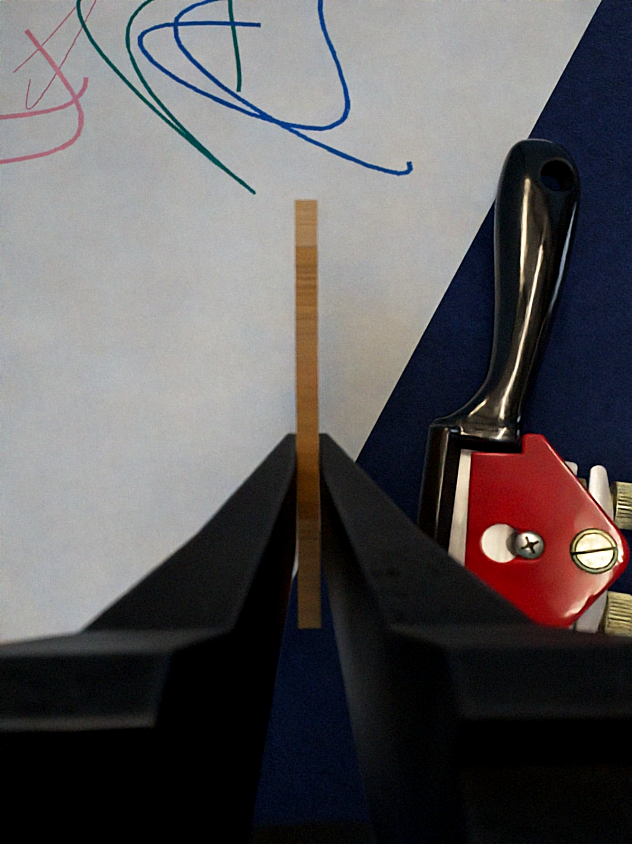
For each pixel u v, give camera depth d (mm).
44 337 234
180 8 250
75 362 231
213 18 248
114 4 253
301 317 118
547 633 63
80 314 234
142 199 239
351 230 228
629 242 218
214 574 82
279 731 204
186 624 73
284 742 204
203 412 223
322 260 228
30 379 232
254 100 240
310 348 118
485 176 226
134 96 246
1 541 224
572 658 51
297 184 233
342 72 238
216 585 80
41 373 232
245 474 218
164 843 55
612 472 206
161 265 234
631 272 216
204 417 223
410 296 222
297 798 201
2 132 249
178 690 54
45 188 244
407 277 223
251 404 222
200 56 246
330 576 111
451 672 51
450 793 52
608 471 207
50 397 230
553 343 215
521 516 190
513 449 199
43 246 240
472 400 198
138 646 55
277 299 227
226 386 224
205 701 63
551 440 210
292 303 226
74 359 231
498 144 228
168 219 236
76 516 222
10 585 221
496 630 66
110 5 253
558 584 184
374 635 80
